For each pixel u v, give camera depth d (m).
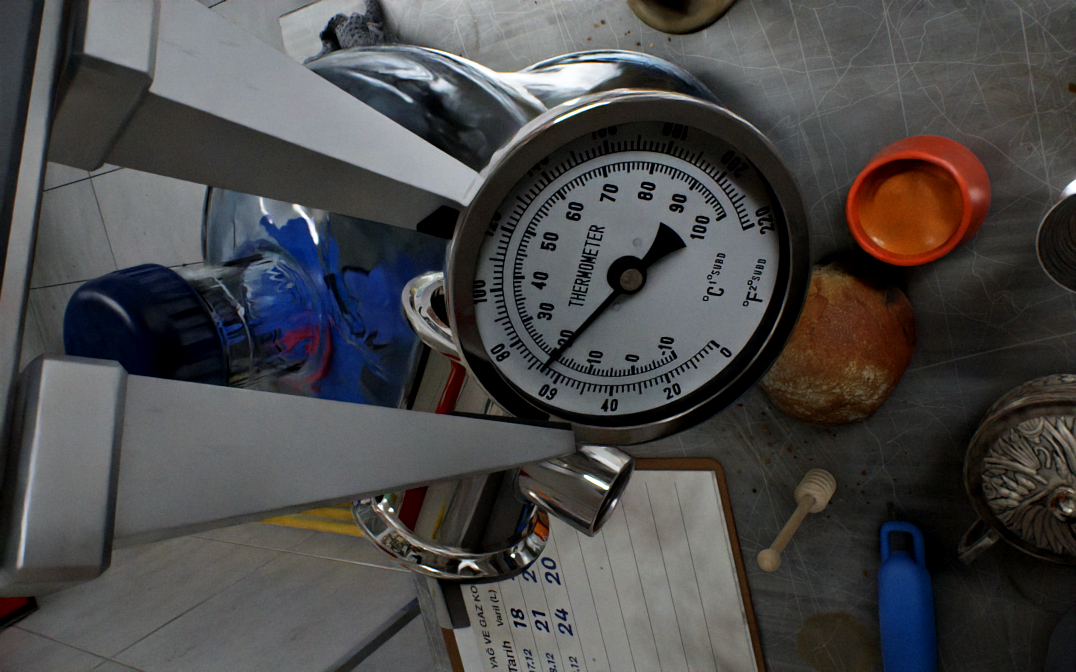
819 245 0.498
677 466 0.590
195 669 1.029
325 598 1.150
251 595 1.203
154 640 1.124
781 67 0.484
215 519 0.120
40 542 0.101
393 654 0.977
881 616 0.513
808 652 0.575
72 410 0.108
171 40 0.140
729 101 0.505
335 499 0.140
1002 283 0.450
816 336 0.453
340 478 0.137
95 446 0.108
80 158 0.149
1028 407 0.393
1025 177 0.432
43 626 1.233
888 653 0.514
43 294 2.791
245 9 1.913
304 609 1.130
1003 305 0.453
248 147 0.152
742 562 0.583
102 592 1.315
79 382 0.110
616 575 0.644
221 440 0.125
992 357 0.463
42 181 0.124
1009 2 0.416
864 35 0.455
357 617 1.080
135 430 0.116
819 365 0.453
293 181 0.164
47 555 0.101
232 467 0.125
